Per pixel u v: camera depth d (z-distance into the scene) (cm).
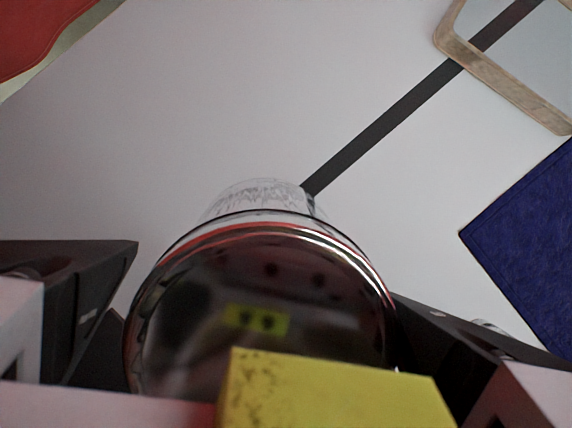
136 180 37.6
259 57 37.7
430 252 41.6
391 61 39.0
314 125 38.9
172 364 11.0
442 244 41.7
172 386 11.2
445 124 40.3
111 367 36.7
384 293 11.1
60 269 8.3
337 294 10.9
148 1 36.1
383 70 39.1
